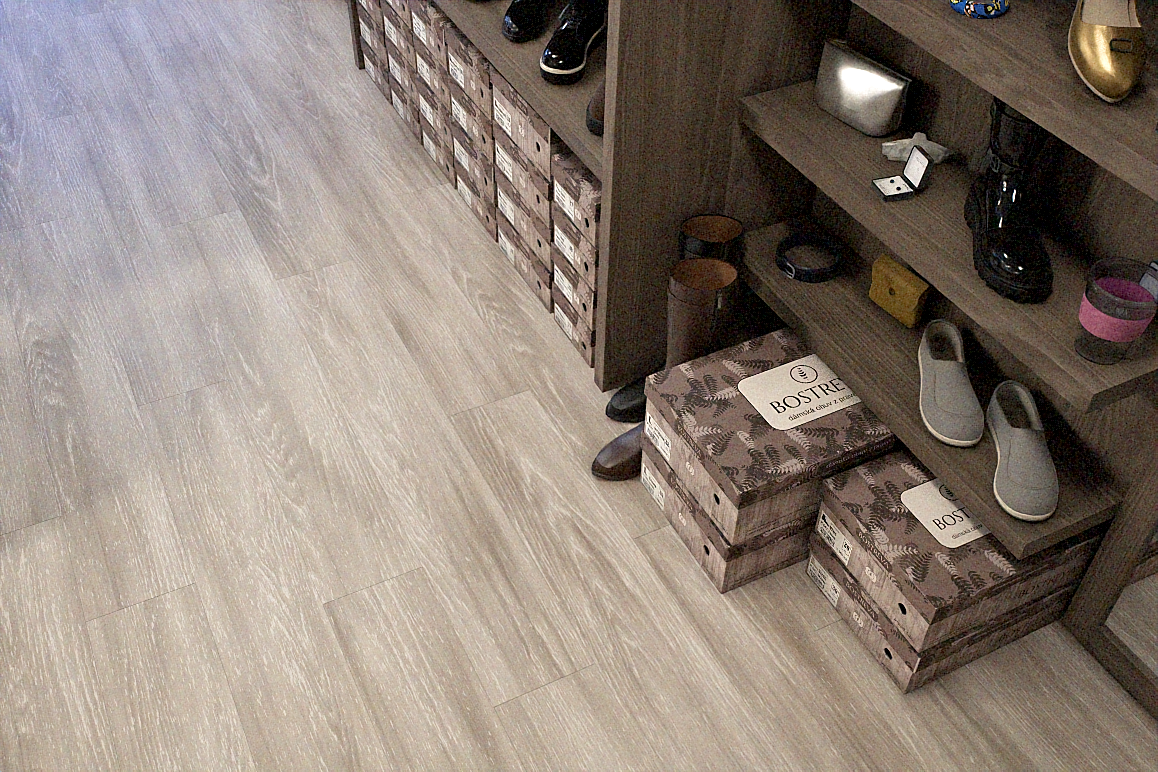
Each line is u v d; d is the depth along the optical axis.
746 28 2.036
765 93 2.130
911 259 1.810
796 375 2.107
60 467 2.303
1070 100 1.465
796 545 2.113
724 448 1.969
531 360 2.560
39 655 1.987
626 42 1.936
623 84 1.988
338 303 2.694
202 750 1.862
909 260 1.815
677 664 1.993
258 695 1.936
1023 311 1.677
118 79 3.438
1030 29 1.607
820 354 2.130
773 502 1.972
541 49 2.463
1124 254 1.718
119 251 2.824
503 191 2.713
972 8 1.620
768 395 2.067
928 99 1.994
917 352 2.093
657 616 2.065
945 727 1.915
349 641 2.016
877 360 2.075
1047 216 1.831
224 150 3.166
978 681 1.980
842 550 1.996
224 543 2.170
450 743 1.877
